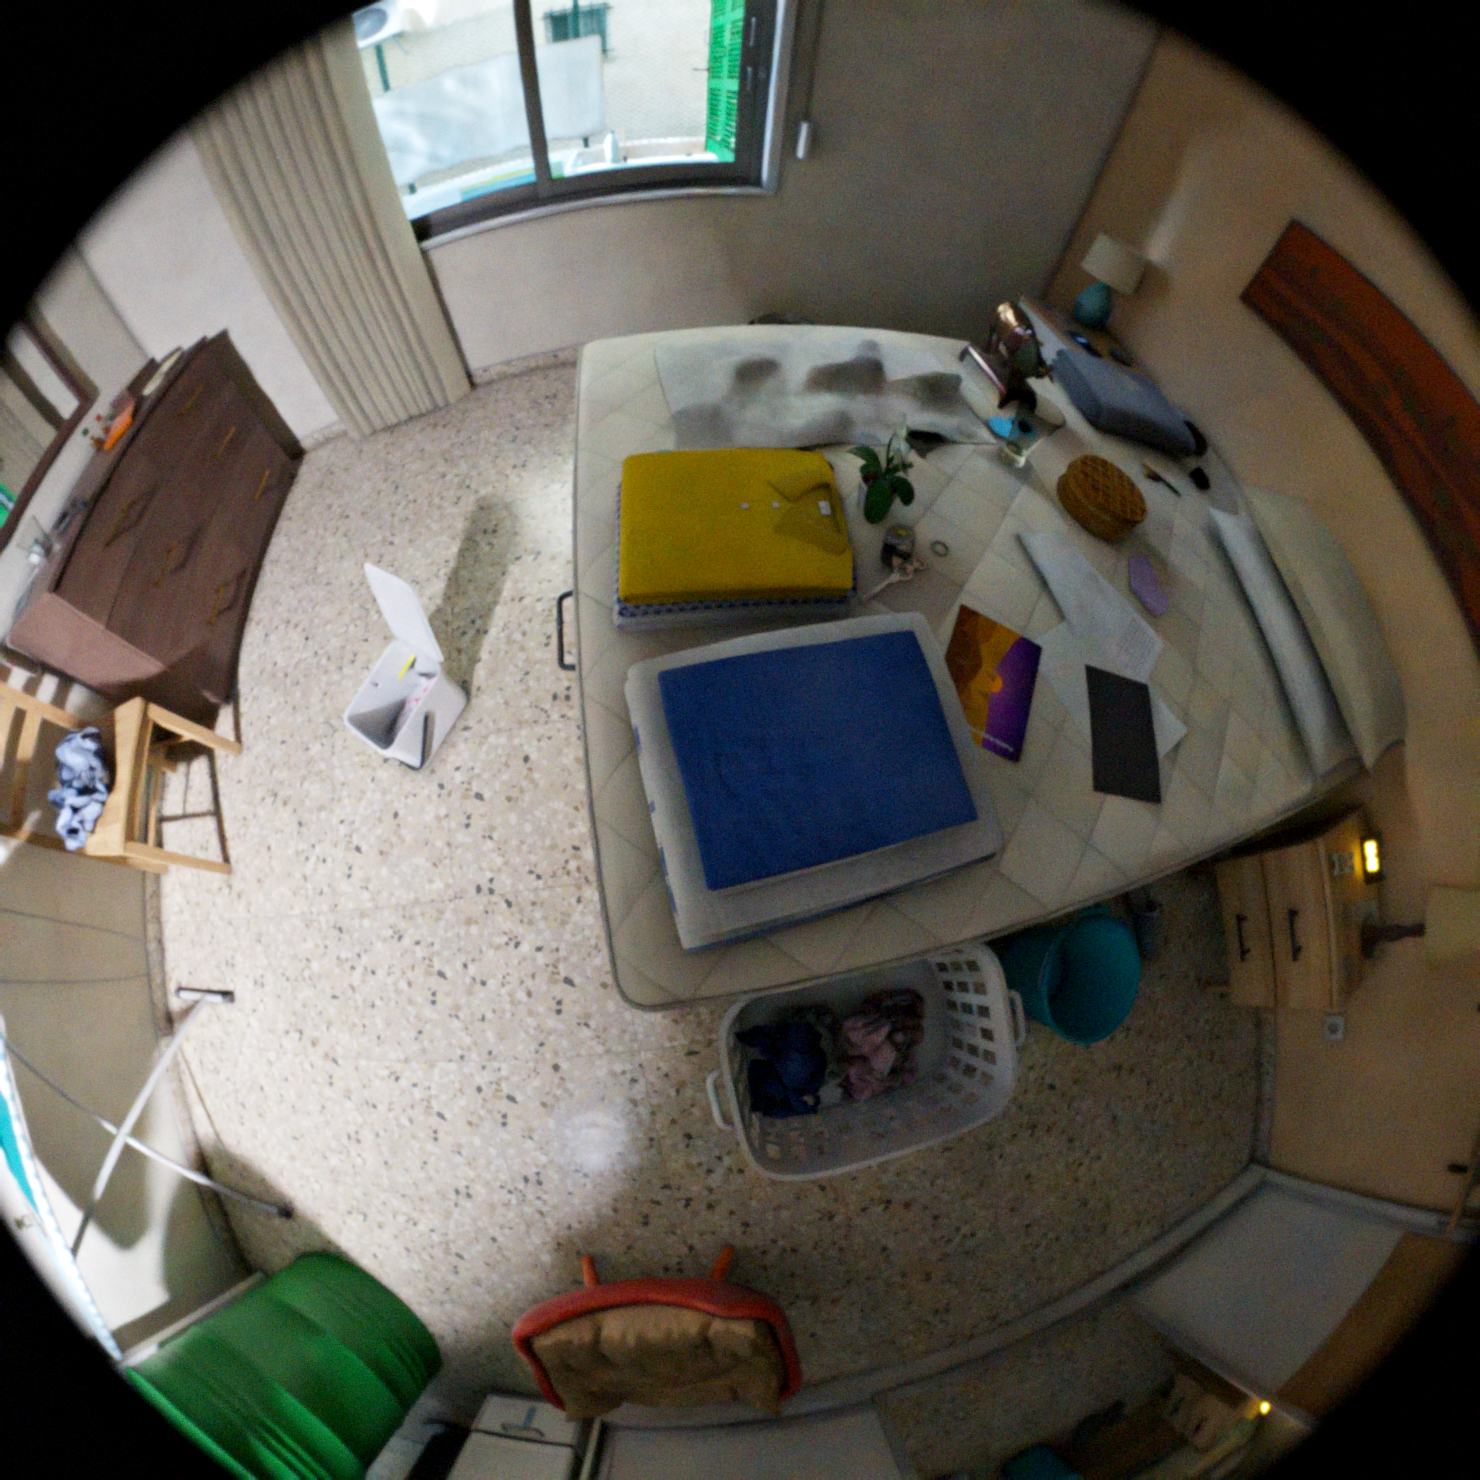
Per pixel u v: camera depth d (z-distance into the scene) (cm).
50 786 55.9
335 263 74.1
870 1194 99.3
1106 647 72.7
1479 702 33.5
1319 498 70.5
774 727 50.3
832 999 111.4
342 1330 52.7
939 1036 110.0
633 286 135.2
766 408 81.0
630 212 103.4
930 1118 105.0
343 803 115.3
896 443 58.4
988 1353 75.9
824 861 47.5
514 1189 94.4
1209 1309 51.4
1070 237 106.5
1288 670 70.8
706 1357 62.1
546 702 125.3
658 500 61.3
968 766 54.1
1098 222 89.6
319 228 58.1
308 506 141.1
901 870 51.0
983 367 85.6
